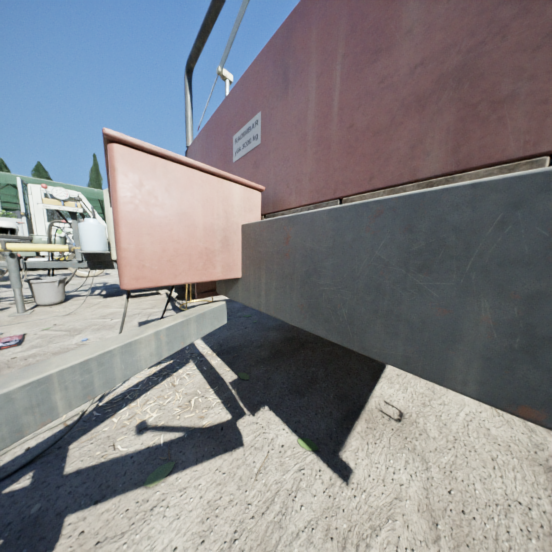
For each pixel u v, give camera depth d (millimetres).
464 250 130
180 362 899
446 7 187
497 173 173
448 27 188
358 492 414
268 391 725
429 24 199
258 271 321
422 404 669
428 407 656
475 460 480
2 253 2888
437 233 141
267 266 301
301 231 242
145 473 440
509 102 164
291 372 846
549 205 102
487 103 174
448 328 140
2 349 947
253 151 458
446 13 188
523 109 158
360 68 257
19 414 155
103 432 536
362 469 461
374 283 179
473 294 129
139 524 352
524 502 390
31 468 433
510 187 112
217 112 585
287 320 276
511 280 115
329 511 381
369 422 596
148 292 2357
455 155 194
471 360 132
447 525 359
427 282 148
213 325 398
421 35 205
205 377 797
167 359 918
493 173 175
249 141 467
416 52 210
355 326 197
